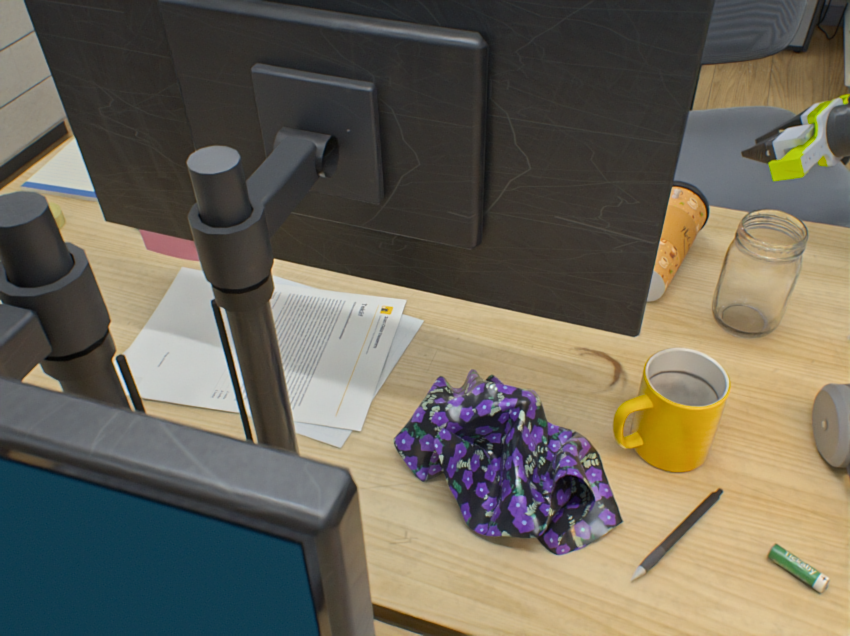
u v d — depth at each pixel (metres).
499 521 0.744
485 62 0.567
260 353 0.591
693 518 0.766
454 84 0.577
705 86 2.927
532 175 0.627
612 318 0.692
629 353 0.940
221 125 0.671
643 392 0.788
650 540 0.762
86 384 0.494
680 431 0.775
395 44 0.572
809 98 2.846
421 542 0.762
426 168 0.630
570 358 0.935
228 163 0.497
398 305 1.000
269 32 0.600
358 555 0.191
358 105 0.600
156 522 0.188
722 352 0.940
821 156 0.917
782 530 0.771
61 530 0.207
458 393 0.852
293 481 0.176
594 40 0.546
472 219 0.650
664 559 0.748
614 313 0.687
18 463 0.192
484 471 0.791
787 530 0.771
